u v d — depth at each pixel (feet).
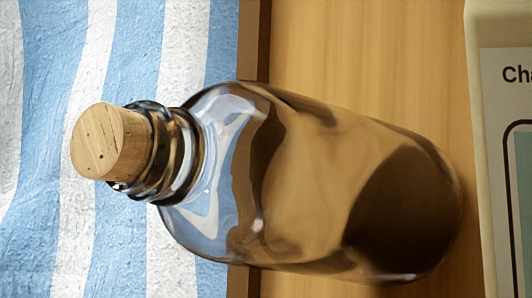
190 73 2.263
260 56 1.114
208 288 2.166
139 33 2.371
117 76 2.397
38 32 2.592
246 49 1.122
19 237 2.420
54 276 2.380
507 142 0.710
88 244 2.367
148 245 2.212
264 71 1.116
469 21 0.716
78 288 2.336
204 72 2.267
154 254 2.199
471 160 0.957
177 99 2.255
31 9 2.607
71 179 2.403
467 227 0.949
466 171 0.958
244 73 1.118
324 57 1.078
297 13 1.110
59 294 2.362
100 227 2.356
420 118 0.997
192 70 2.264
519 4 0.689
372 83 1.037
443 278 0.955
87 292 2.313
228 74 2.280
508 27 0.695
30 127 2.550
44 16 2.601
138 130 0.746
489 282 0.744
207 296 2.162
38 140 2.527
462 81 0.976
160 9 2.317
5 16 2.581
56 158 2.433
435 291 0.958
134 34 2.388
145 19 2.358
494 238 0.729
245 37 1.126
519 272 0.722
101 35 2.472
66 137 2.424
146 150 0.751
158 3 2.326
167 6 2.308
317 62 1.083
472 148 0.958
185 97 2.253
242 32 1.129
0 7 2.581
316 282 1.040
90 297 2.301
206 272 2.175
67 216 2.401
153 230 2.212
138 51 2.360
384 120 1.021
